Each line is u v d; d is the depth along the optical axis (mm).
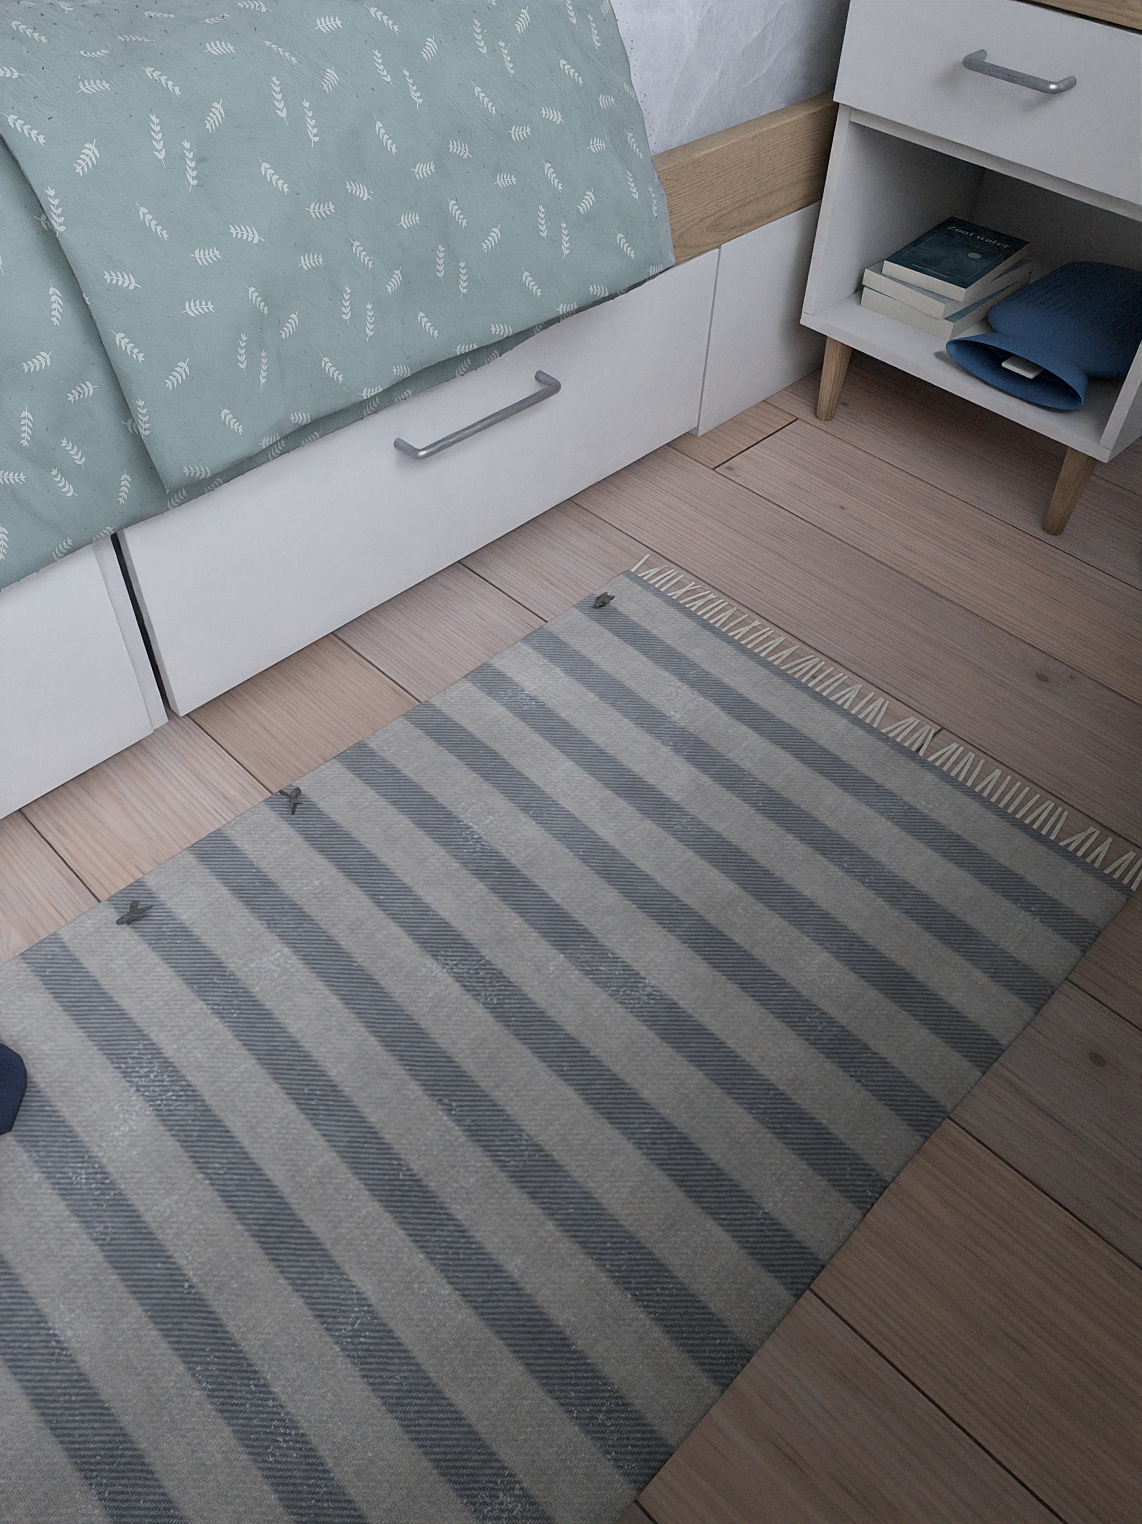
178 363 840
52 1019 918
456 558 1297
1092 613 1303
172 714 1153
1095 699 1209
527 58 959
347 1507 702
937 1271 813
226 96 814
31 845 1039
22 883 1011
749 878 1032
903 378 1637
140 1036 910
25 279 787
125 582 1103
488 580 1308
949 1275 811
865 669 1228
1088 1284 810
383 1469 717
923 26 1152
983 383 1348
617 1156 857
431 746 1127
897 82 1200
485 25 936
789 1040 926
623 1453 727
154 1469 712
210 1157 846
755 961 974
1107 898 1029
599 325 1256
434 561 1272
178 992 937
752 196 1321
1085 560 1368
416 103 897
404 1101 881
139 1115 866
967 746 1157
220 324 841
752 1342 773
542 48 968
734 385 1513
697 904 1012
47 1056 896
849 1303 797
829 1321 789
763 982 961
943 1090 900
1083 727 1180
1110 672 1237
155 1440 723
